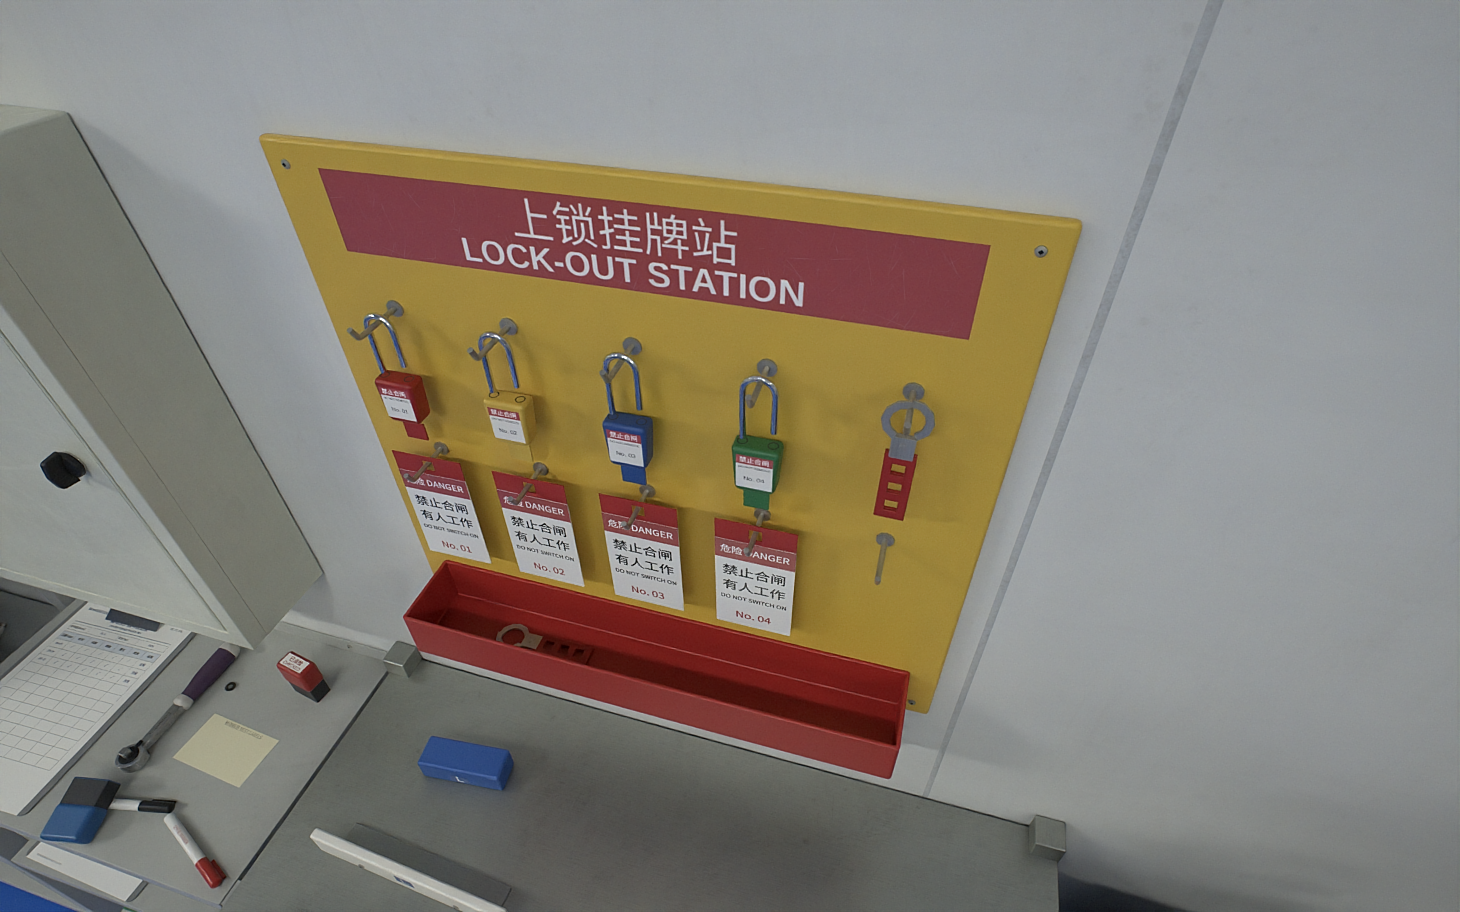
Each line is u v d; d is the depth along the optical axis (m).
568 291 0.583
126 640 1.166
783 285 0.526
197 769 1.013
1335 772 0.700
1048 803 0.874
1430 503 0.504
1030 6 0.392
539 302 0.598
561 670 0.790
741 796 0.944
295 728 1.057
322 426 0.807
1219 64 0.384
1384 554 0.539
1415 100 0.371
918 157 0.457
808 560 0.703
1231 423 0.509
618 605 0.834
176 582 0.857
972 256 0.474
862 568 0.689
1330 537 0.543
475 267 0.593
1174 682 0.685
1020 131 0.431
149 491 0.753
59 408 0.684
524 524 0.750
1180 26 0.379
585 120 0.502
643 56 0.465
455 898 0.821
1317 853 0.788
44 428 0.714
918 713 0.832
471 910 0.824
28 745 1.038
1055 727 0.778
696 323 0.568
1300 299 0.446
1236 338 0.471
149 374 0.731
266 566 0.918
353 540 0.942
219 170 0.620
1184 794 0.789
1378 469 0.499
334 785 0.956
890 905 0.849
